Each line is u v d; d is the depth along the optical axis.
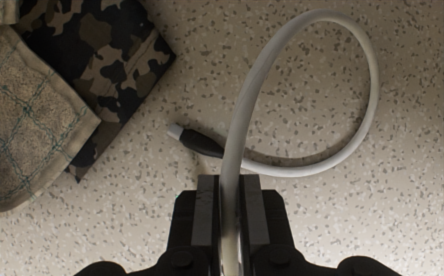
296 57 0.225
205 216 0.096
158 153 0.217
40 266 0.208
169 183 0.219
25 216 0.205
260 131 0.225
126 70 0.203
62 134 0.195
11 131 0.193
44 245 0.208
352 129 0.234
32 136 0.195
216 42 0.217
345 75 0.231
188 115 0.218
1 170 0.188
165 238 0.221
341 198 0.236
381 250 0.243
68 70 0.199
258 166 0.219
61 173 0.208
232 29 0.218
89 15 0.196
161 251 0.221
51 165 0.192
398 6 0.233
